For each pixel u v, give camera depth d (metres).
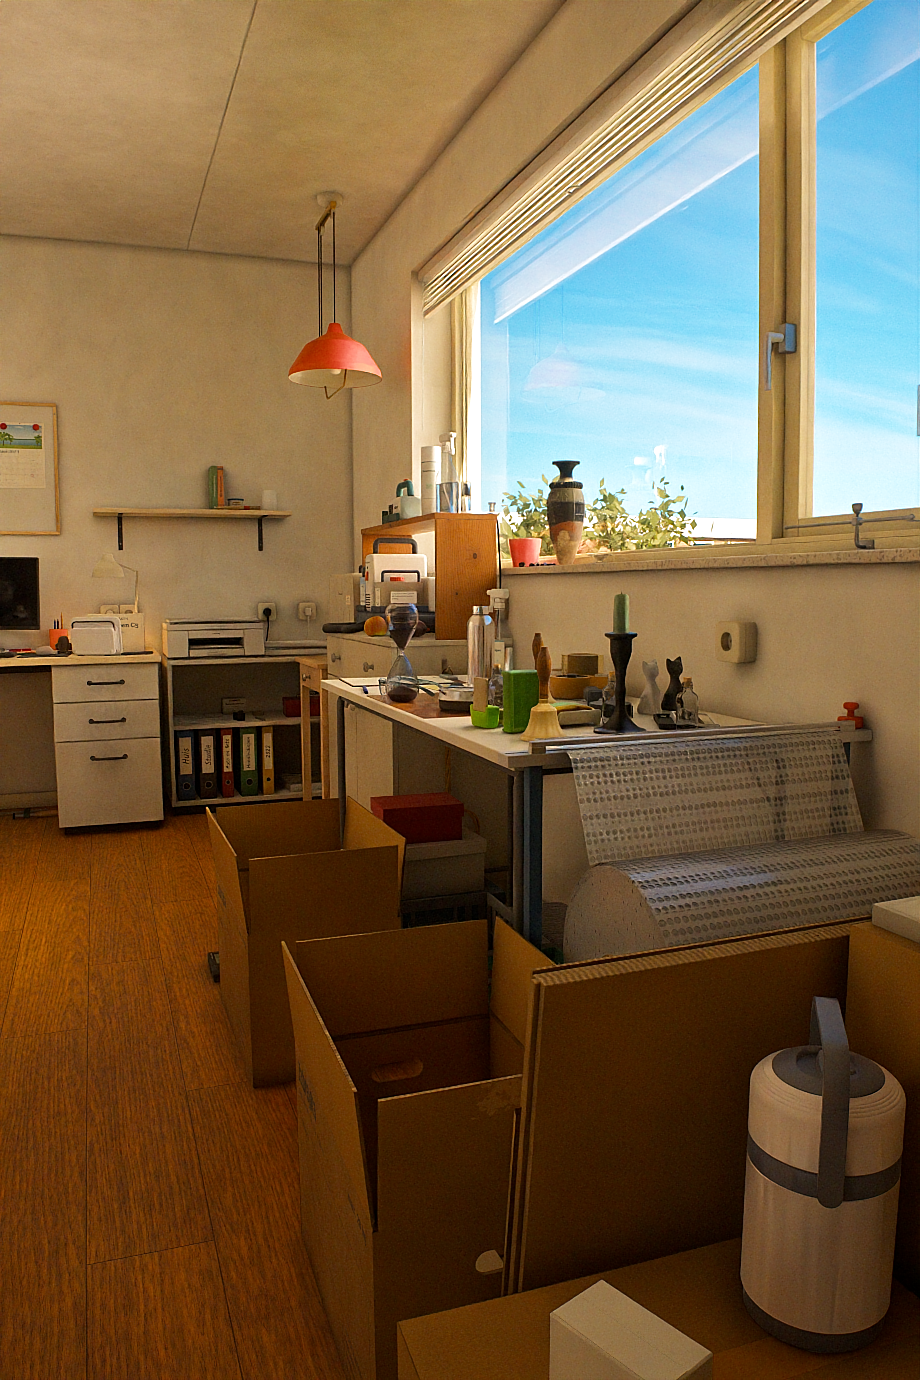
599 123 2.581
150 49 2.819
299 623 4.952
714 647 2.106
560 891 2.871
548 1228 0.978
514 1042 1.485
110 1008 2.360
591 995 0.927
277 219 4.221
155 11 2.622
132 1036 2.211
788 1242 0.844
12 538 4.449
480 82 3.054
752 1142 0.883
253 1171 1.689
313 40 2.796
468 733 1.772
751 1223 0.884
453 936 1.555
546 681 1.684
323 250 4.630
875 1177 0.824
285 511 4.660
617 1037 0.950
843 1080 0.807
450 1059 1.568
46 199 3.927
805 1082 0.854
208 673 4.779
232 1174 1.679
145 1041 2.186
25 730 4.542
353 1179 1.110
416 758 3.052
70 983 2.509
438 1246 1.062
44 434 4.445
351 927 2.029
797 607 1.847
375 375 4.070
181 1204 1.590
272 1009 1.982
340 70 2.971
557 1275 0.997
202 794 4.432
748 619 1.990
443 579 3.029
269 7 2.621
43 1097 1.930
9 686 4.501
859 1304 0.834
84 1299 1.359
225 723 4.431
